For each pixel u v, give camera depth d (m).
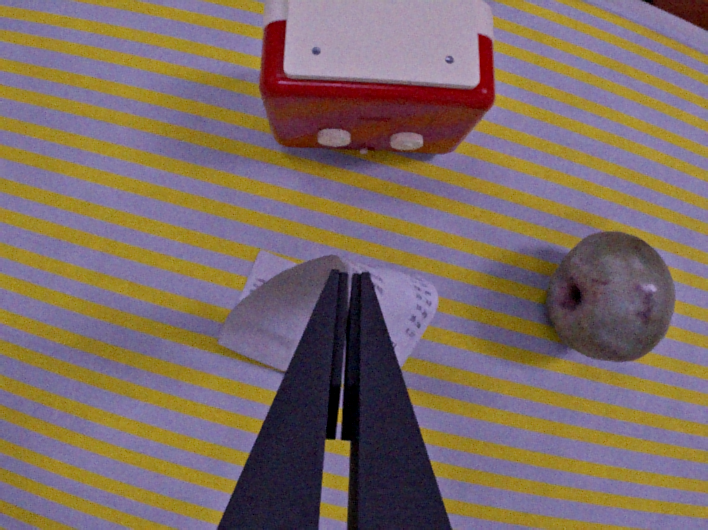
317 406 0.073
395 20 0.207
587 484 0.288
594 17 0.321
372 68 0.204
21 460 0.260
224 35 0.296
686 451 0.296
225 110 0.291
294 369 0.079
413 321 0.148
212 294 0.280
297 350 0.083
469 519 0.280
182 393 0.273
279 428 0.068
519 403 0.289
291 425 0.069
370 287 0.101
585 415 0.292
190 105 0.290
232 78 0.294
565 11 0.319
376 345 0.086
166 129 0.287
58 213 0.276
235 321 0.227
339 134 0.249
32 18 0.287
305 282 0.175
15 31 0.285
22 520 0.256
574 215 0.304
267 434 0.067
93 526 0.260
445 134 0.254
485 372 0.289
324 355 0.082
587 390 0.294
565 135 0.309
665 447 0.294
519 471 0.285
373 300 0.097
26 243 0.273
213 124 0.290
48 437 0.263
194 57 0.293
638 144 0.314
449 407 0.285
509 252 0.298
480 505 0.281
